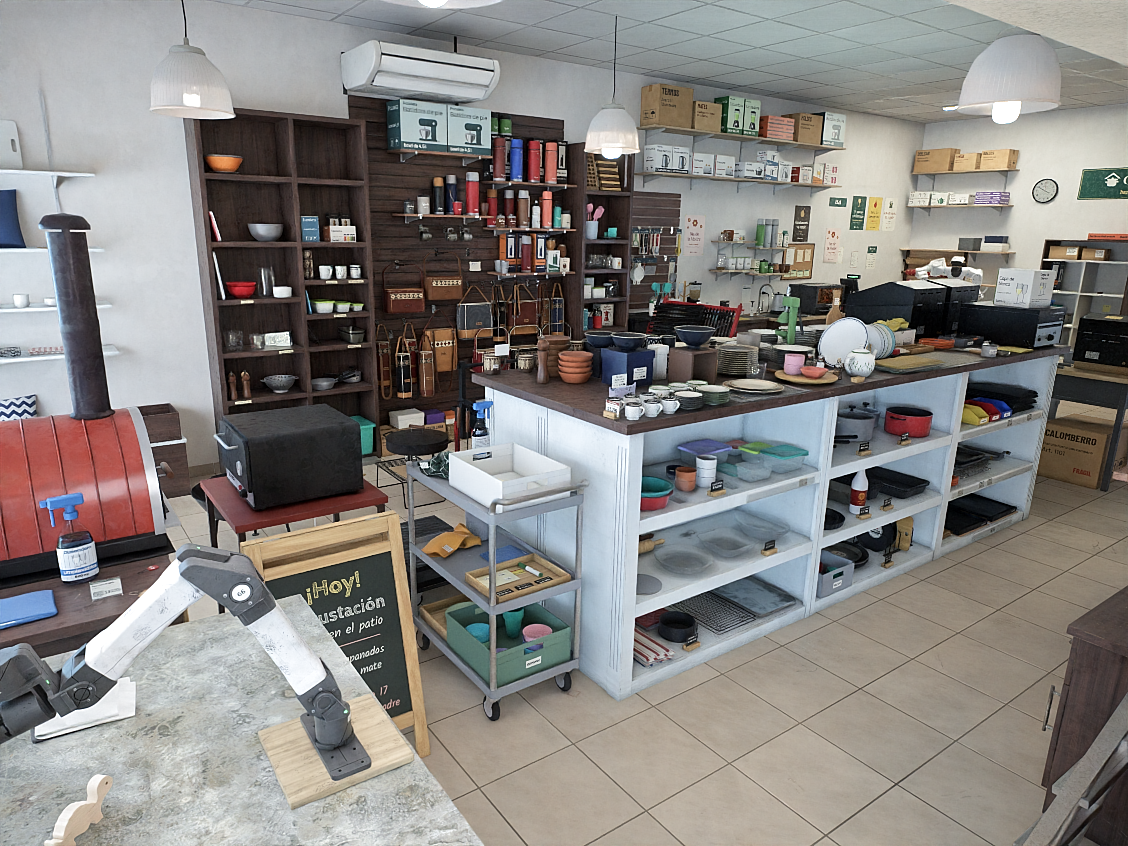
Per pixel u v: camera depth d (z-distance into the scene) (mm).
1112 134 8391
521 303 6734
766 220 8449
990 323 4724
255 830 1183
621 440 2772
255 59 5240
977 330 4794
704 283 8288
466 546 3211
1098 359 5555
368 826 1195
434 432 5189
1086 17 559
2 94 4498
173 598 1141
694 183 7803
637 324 7336
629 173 6978
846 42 5830
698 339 3237
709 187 8013
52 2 4538
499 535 3371
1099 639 2255
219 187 5278
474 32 5719
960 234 9873
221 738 1392
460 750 2726
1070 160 8752
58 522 2171
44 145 4667
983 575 4196
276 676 1585
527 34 5752
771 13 5084
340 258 5883
